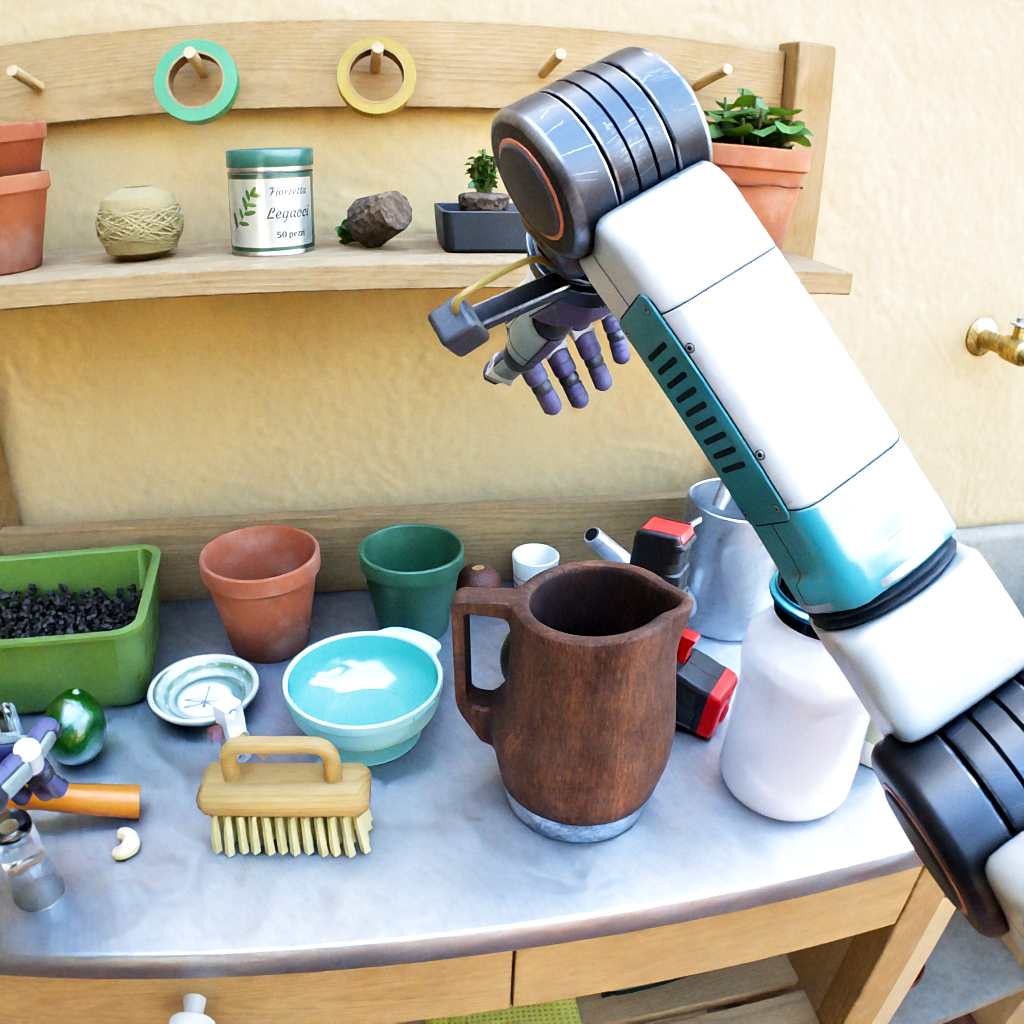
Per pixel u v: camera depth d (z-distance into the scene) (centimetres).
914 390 98.2
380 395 85.6
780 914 59.4
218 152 72.0
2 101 62.9
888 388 97.3
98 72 64.0
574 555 90.0
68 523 78.6
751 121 67.0
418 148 75.6
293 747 51.9
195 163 72.0
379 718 66.0
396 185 76.7
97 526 78.3
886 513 30.3
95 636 62.3
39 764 43.8
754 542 75.9
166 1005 51.0
